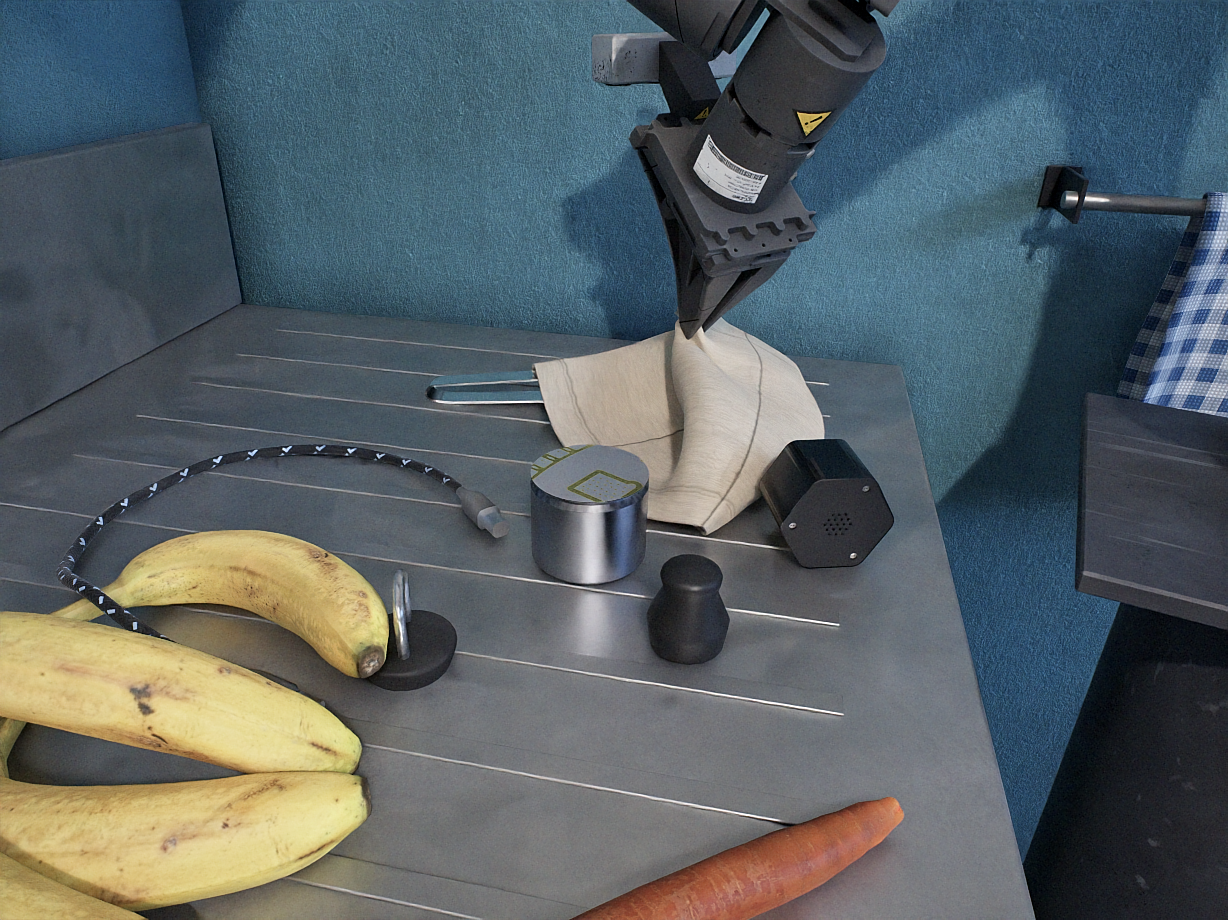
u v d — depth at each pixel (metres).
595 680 0.380
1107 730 0.519
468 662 0.388
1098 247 0.665
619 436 0.578
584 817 0.317
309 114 0.745
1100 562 0.409
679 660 0.385
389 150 0.745
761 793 0.326
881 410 0.637
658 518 0.483
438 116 0.723
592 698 0.370
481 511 0.473
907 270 0.702
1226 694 0.445
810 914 0.285
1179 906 0.501
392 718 0.358
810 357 0.751
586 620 0.416
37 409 0.602
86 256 0.628
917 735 0.356
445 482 0.511
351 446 0.569
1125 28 0.599
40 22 0.595
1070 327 0.696
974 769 0.340
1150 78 0.609
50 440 0.567
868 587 0.444
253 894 0.287
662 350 0.616
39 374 0.600
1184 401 0.641
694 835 0.311
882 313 0.721
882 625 0.418
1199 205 0.587
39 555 0.454
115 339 0.665
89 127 0.646
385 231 0.779
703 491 0.480
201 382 0.651
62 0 0.610
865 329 0.730
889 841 0.310
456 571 0.449
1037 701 0.864
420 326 0.774
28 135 0.596
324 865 0.295
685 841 0.309
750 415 0.516
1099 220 0.656
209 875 0.271
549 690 0.374
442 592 0.433
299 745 0.303
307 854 0.284
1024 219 0.667
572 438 0.571
